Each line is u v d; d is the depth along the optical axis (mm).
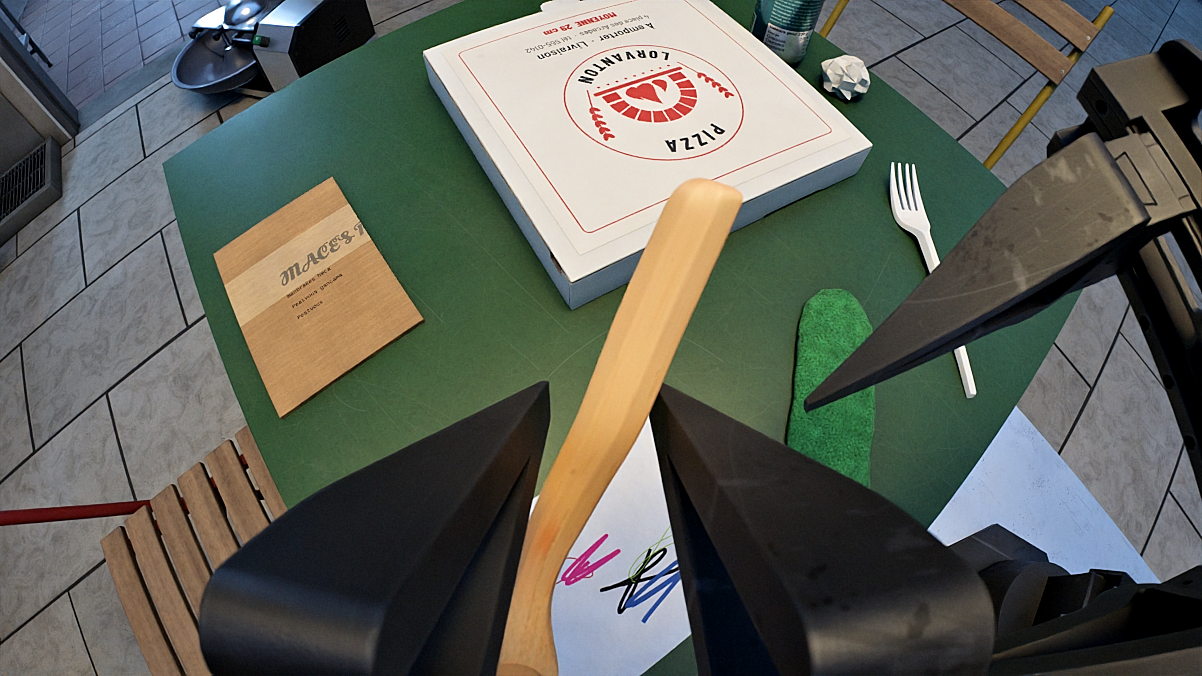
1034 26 1988
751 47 464
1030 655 77
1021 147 1534
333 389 350
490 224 411
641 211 371
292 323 366
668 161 392
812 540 51
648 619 297
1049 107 1672
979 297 83
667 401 97
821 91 501
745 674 68
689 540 85
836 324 375
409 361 361
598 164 388
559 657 285
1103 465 1049
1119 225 67
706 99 426
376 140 450
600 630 293
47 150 1332
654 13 481
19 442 967
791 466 68
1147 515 986
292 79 1346
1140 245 80
